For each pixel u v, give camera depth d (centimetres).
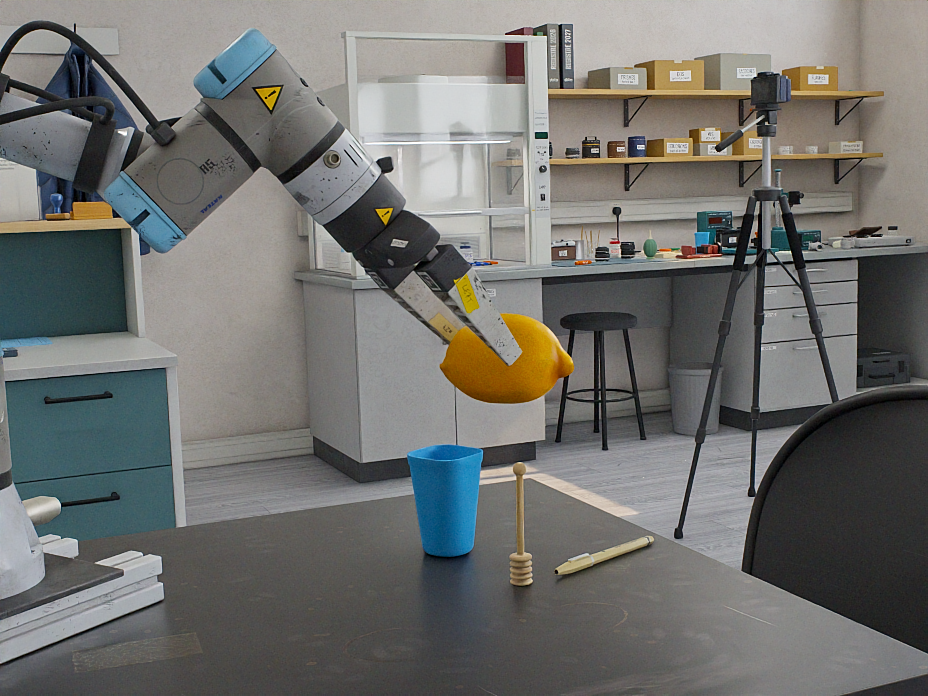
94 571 99.9
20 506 98.4
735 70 557.6
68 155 91.3
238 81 83.1
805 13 598.2
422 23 516.1
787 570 144.0
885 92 601.0
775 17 591.1
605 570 110.6
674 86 546.0
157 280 481.6
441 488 113.8
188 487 459.1
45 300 319.2
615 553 113.9
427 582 108.8
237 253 493.8
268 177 495.7
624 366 576.6
